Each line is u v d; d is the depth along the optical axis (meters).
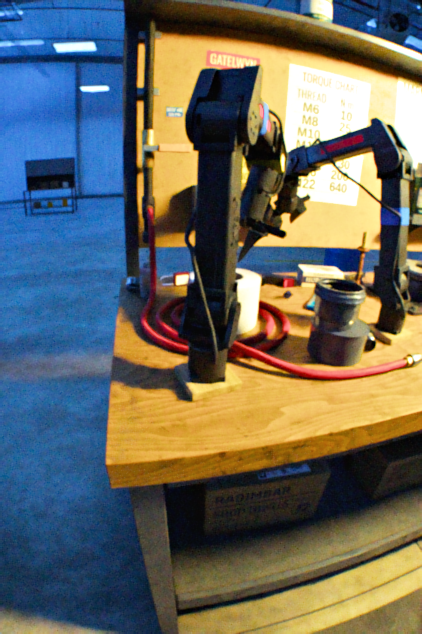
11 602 0.763
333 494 1.014
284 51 0.798
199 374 0.489
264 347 0.613
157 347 0.624
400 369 0.567
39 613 0.752
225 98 0.398
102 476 1.303
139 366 0.561
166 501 0.990
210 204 0.417
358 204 1.049
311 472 0.833
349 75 0.857
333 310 0.541
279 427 0.431
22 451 1.377
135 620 0.779
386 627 0.723
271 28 0.725
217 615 0.808
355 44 0.749
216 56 0.775
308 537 0.869
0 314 2.791
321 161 0.709
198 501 0.957
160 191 0.908
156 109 0.810
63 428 1.551
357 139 0.619
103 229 7.206
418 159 1.020
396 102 0.918
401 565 0.917
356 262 3.435
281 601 0.846
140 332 0.679
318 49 0.809
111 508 1.160
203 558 0.811
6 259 4.703
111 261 4.562
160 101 0.803
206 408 0.466
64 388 1.857
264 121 0.482
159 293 0.897
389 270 0.635
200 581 0.747
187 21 0.706
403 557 0.944
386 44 0.717
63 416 1.633
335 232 1.076
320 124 0.911
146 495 0.428
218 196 0.409
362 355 0.615
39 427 1.539
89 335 2.491
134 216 0.908
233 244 0.446
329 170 0.979
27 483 1.217
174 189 0.914
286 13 0.649
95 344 2.365
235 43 0.768
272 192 0.679
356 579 0.894
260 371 0.559
